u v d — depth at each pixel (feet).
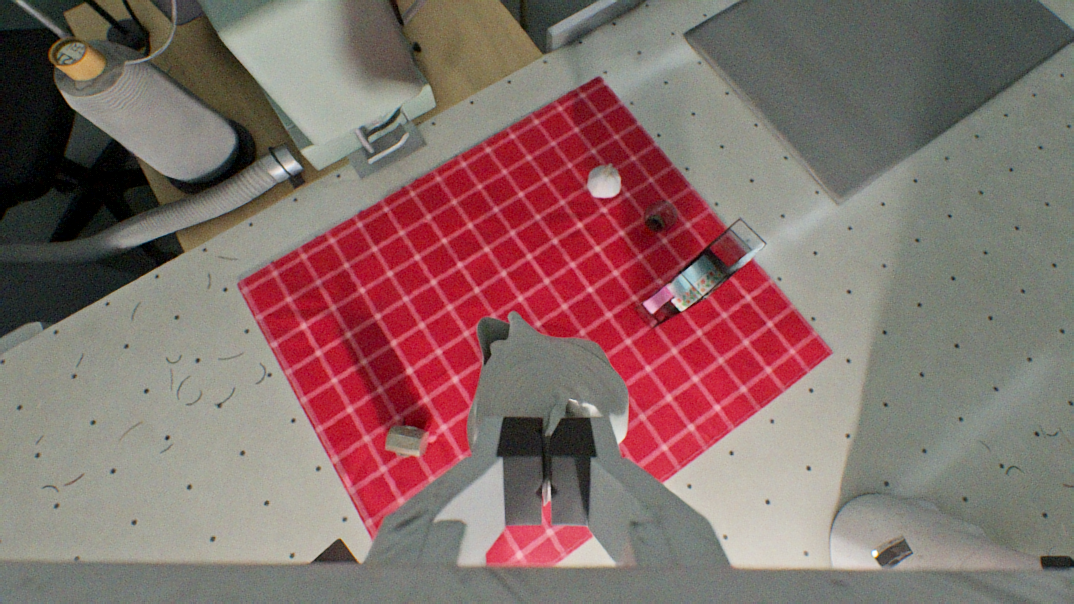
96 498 1.678
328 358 1.824
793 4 2.331
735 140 2.133
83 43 1.434
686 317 1.899
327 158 2.009
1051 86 2.249
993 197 2.079
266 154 1.913
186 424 1.752
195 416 1.761
